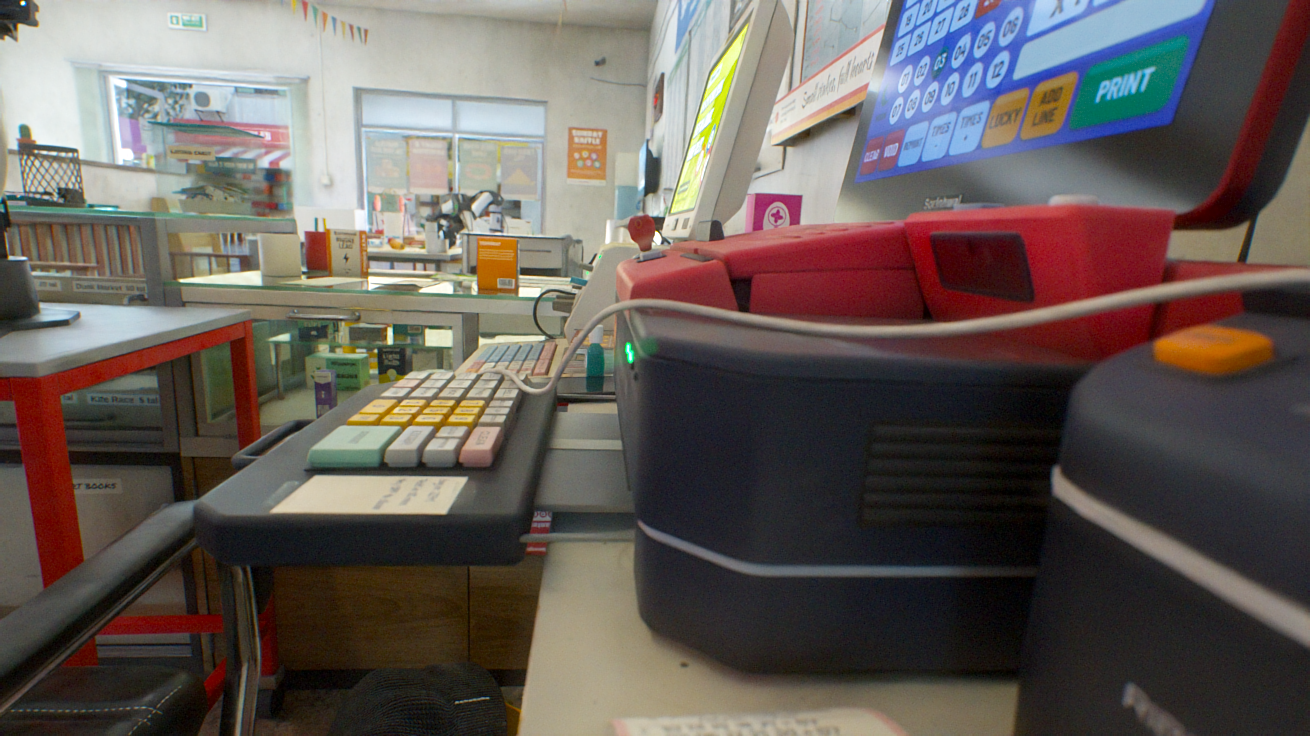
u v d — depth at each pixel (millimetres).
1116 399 152
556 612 281
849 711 207
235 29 6780
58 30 6636
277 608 1263
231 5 6731
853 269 334
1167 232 215
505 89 7141
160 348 871
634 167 6956
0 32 1081
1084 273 216
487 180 7455
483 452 355
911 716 230
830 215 1488
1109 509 148
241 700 657
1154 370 160
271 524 289
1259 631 114
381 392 513
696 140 1051
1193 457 128
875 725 193
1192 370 152
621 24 6963
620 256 839
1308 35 209
